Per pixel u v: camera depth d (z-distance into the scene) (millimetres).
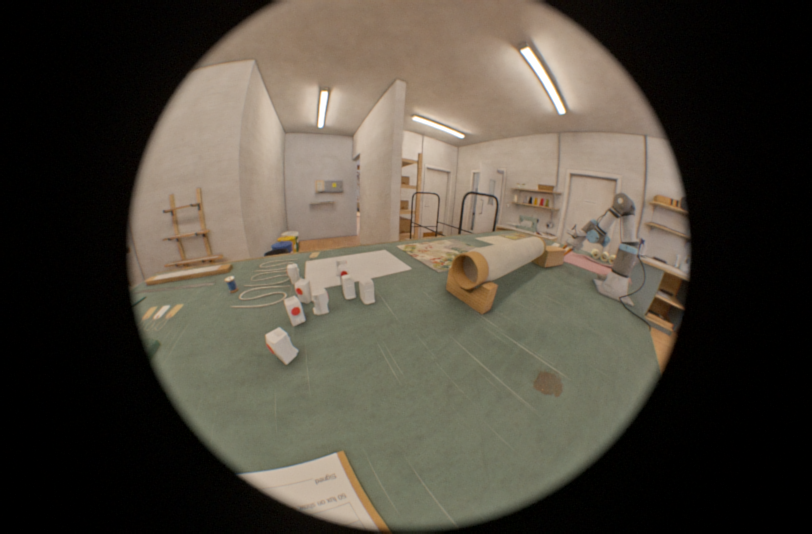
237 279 414
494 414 150
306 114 2316
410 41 936
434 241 1014
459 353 264
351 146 3899
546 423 115
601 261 785
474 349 270
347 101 2107
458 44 912
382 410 164
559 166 2272
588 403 112
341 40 844
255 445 71
